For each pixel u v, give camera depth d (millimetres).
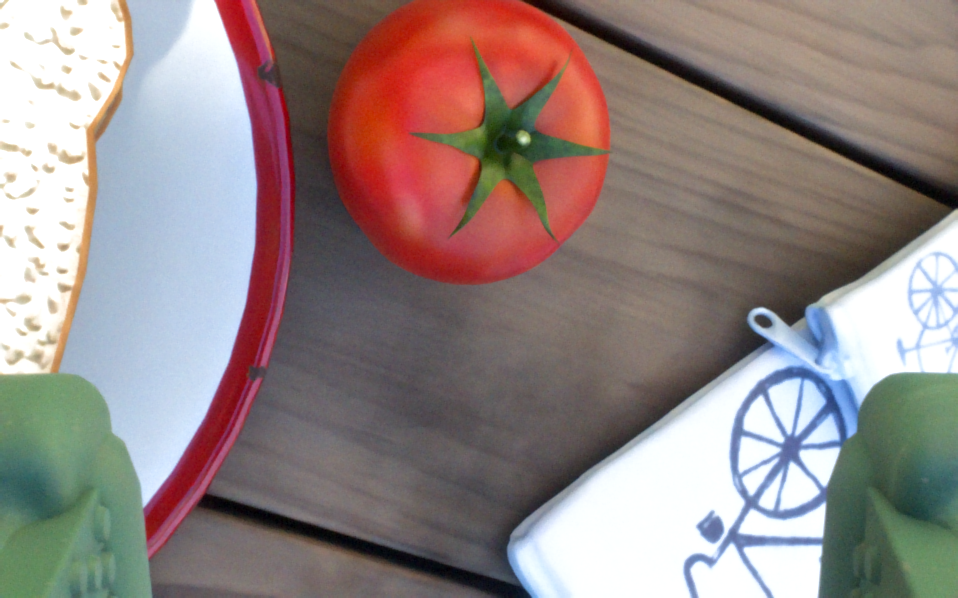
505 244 270
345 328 305
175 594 296
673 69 340
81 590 105
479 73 260
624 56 324
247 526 301
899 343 334
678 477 329
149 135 276
